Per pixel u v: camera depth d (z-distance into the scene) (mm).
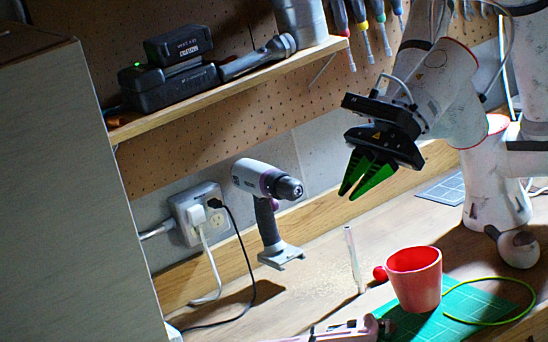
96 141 1690
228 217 2356
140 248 1768
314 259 2369
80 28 2065
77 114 1665
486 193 2281
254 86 2300
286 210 2420
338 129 2474
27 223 1654
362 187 1657
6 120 1606
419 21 1953
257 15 2272
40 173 1650
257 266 2391
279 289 2278
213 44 2228
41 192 1657
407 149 1640
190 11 2214
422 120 1691
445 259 2234
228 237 2366
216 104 2258
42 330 1700
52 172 1660
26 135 1627
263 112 2324
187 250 2315
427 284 2023
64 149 1664
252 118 2312
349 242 2138
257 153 2366
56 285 1699
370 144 1692
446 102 1705
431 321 2020
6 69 1592
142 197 2233
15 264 1655
